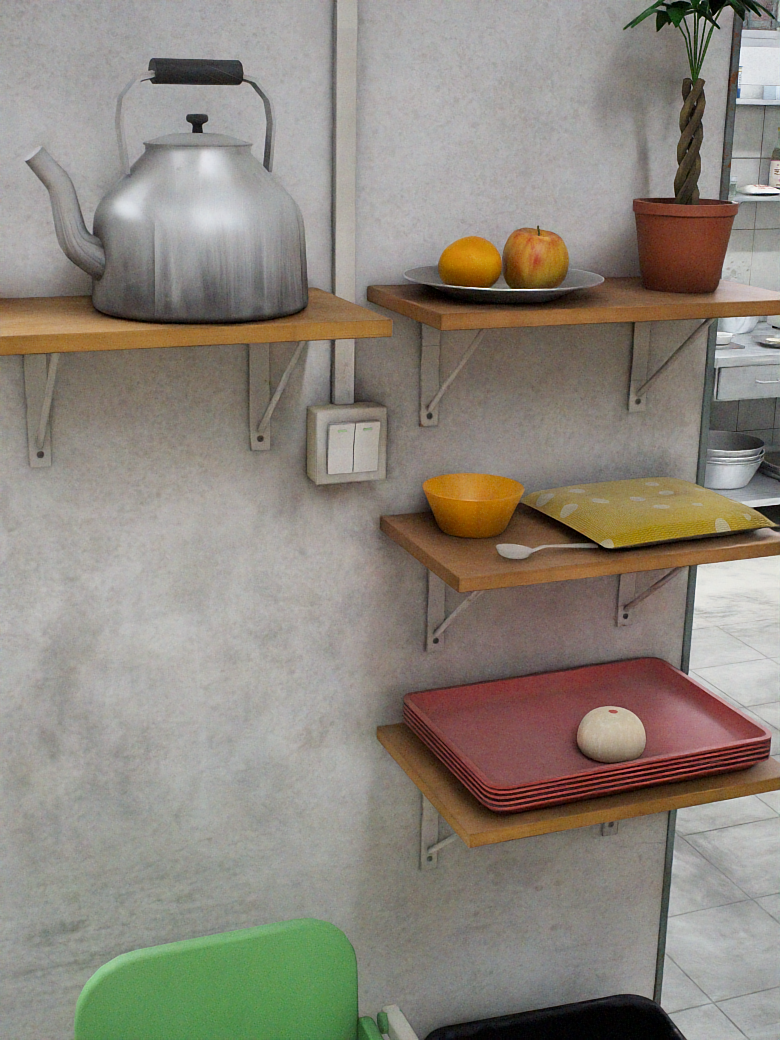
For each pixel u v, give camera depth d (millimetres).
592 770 1593
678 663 1956
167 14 1476
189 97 1508
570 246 1719
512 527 1688
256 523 1671
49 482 1568
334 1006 1591
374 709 1800
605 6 1650
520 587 1828
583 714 1784
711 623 4911
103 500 1596
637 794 1641
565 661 1886
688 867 3360
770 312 1585
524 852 1950
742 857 3409
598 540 1594
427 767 1698
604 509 1650
